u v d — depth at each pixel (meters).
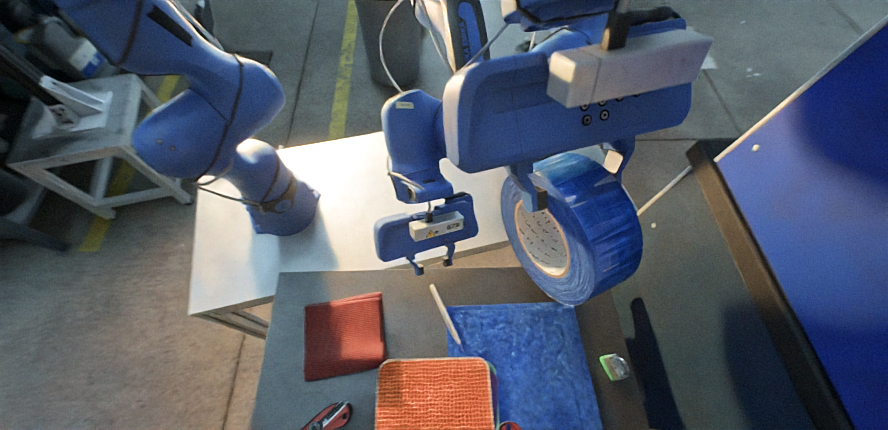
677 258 0.595
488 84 0.223
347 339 0.625
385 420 0.565
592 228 0.254
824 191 0.373
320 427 0.547
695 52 0.192
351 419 0.572
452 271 0.697
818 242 0.380
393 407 0.574
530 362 0.615
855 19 2.648
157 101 1.670
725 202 0.493
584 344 0.635
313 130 2.017
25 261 1.606
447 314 0.639
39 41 1.643
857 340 0.347
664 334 0.632
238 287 0.779
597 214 0.257
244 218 0.862
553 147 0.251
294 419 0.570
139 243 1.659
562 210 0.268
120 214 1.732
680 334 0.591
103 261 1.613
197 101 0.522
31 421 1.307
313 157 0.957
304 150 0.968
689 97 0.264
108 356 1.419
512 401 0.585
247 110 0.560
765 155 0.437
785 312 0.414
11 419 1.308
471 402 0.576
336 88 2.186
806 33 2.552
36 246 1.642
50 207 1.743
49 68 1.904
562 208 0.267
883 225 0.326
